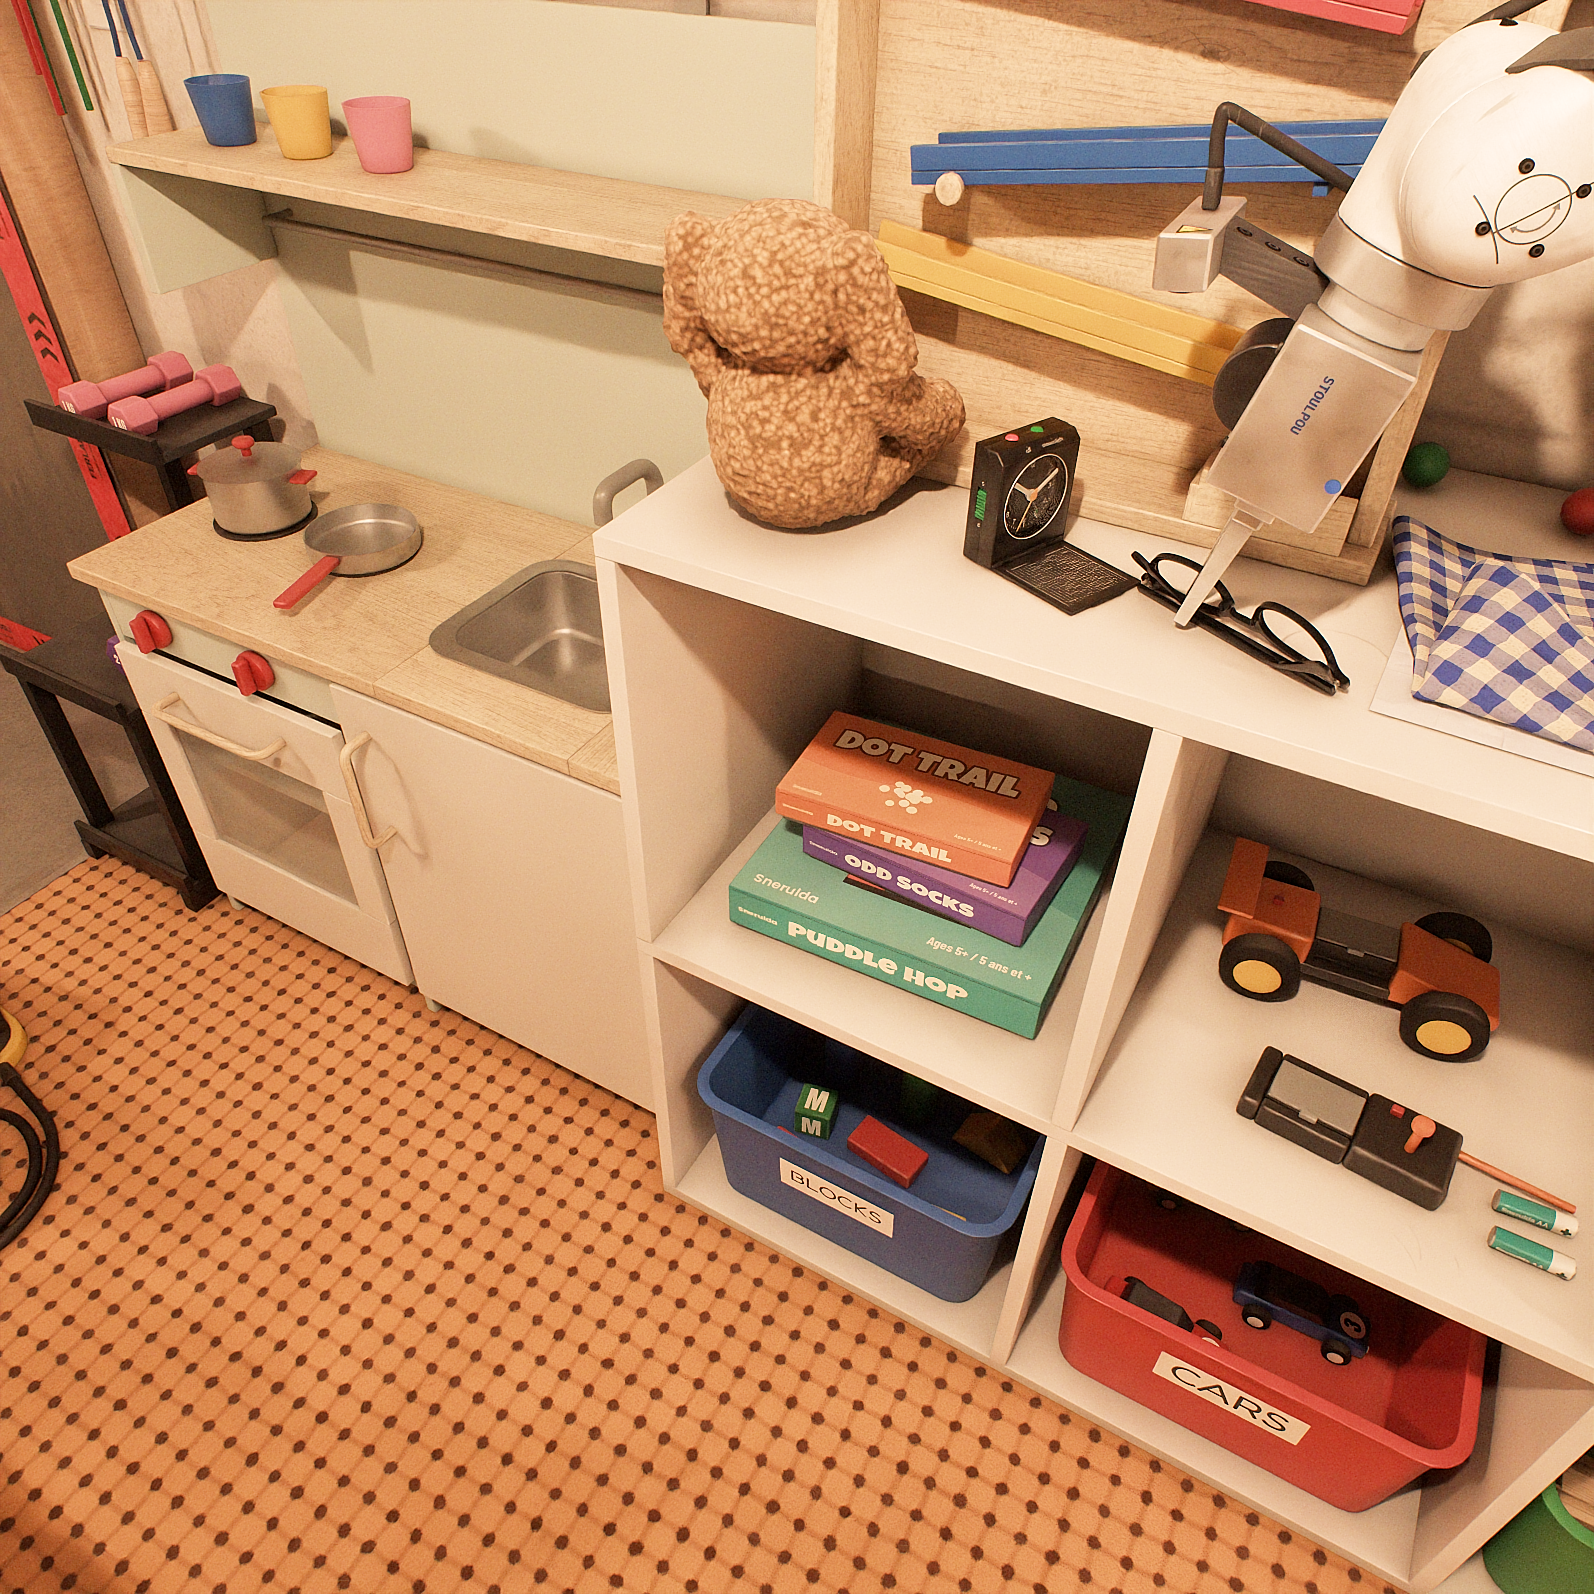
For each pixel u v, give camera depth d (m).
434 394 1.296
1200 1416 1.024
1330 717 0.609
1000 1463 1.048
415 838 1.179
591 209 0.956
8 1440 1.056
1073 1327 1.047
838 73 0.716
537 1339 1.129
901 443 0.749
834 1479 1.037
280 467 1.245
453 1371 1.105
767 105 0.932
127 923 1.539
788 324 0.642
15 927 1.532
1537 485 0.818
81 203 1.405
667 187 1.011
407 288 1.228
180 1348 1.120
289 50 1.132
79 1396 1.085
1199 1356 0.961
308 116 1.052
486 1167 1.270
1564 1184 0.825
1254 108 0.665
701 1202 1.223
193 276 1.217
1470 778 0.572
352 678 1.073
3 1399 1.083
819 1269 1.174
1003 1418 1.077
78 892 1.581
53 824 1.694
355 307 1.281
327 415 1.404
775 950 0.987
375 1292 1.163
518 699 1.044
